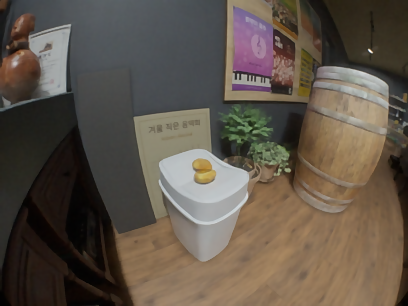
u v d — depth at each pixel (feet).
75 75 1.393
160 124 2.324
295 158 5.031
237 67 2.702
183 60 2.197
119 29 1.474
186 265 1.783
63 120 1.105
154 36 1.793
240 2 2.119
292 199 3.086
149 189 2.421
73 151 1.537
